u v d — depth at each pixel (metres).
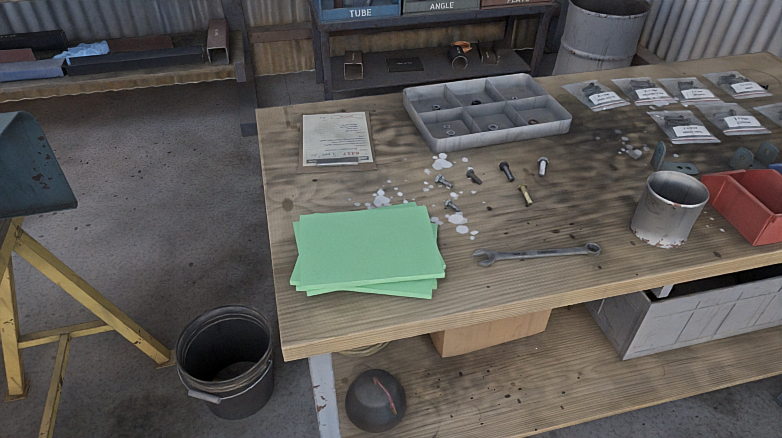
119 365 1.731
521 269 0.903
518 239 0.958
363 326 0.811
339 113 1.280
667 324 1.360
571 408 1.326
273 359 1.752
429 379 1.385
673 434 1.568
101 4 2.820
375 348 1.434
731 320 1.431
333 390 0.950
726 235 0.970
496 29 3.480
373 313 0.829
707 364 1.425
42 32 2.634
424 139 1.191
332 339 0.795
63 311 1.896
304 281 0.830
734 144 1.197
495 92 1.310
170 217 2.282
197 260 2.091
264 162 1.133
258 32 3.012
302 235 0.909
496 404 1.333
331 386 0.940
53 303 1.923
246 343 1.691
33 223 2.247
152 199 2.373
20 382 1.609
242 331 1.660
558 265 0.910
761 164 1.133
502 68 3.046
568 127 1.214
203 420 1.591
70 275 1.425
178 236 2.193
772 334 1.500
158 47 2.665
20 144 1.134
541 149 1.177
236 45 2.714
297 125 1.246
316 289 0.830
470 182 1.085
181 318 1.876
